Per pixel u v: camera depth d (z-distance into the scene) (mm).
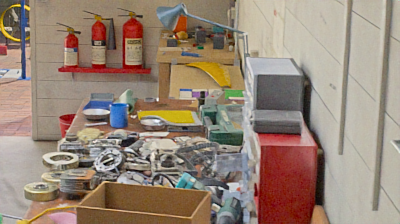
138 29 6874
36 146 7042
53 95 7144
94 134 3781
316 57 2618
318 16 2594
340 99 2141
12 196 5854
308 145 2418
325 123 2431
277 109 2709
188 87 5110
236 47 5806
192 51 6088
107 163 3291
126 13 7011
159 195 2454
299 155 2420
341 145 2160
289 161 2423
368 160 1870
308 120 2756
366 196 1882
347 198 2094
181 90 5018
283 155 2419
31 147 7011
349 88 2096
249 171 2827
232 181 3277
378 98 1729
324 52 2473
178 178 3197
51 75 7108
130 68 6927
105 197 2491
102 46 6917
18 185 6080
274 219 2459
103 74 7115
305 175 2433
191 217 2216
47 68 7095
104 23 7025
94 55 6930
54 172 3226
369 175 1856
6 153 6830
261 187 2438
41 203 2992
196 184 2845
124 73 7116
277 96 2700
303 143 2437
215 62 5611
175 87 5101
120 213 2253
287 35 3349
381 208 1740
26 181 6170
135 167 3209
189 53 5888
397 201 1616
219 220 2743
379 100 1726
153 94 7159
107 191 2485
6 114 8056
